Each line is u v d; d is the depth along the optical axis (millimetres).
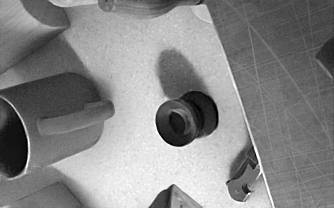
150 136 490
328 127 211
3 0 473
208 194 474
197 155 466
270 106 224
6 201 667
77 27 495
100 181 551
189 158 472
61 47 517
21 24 477
